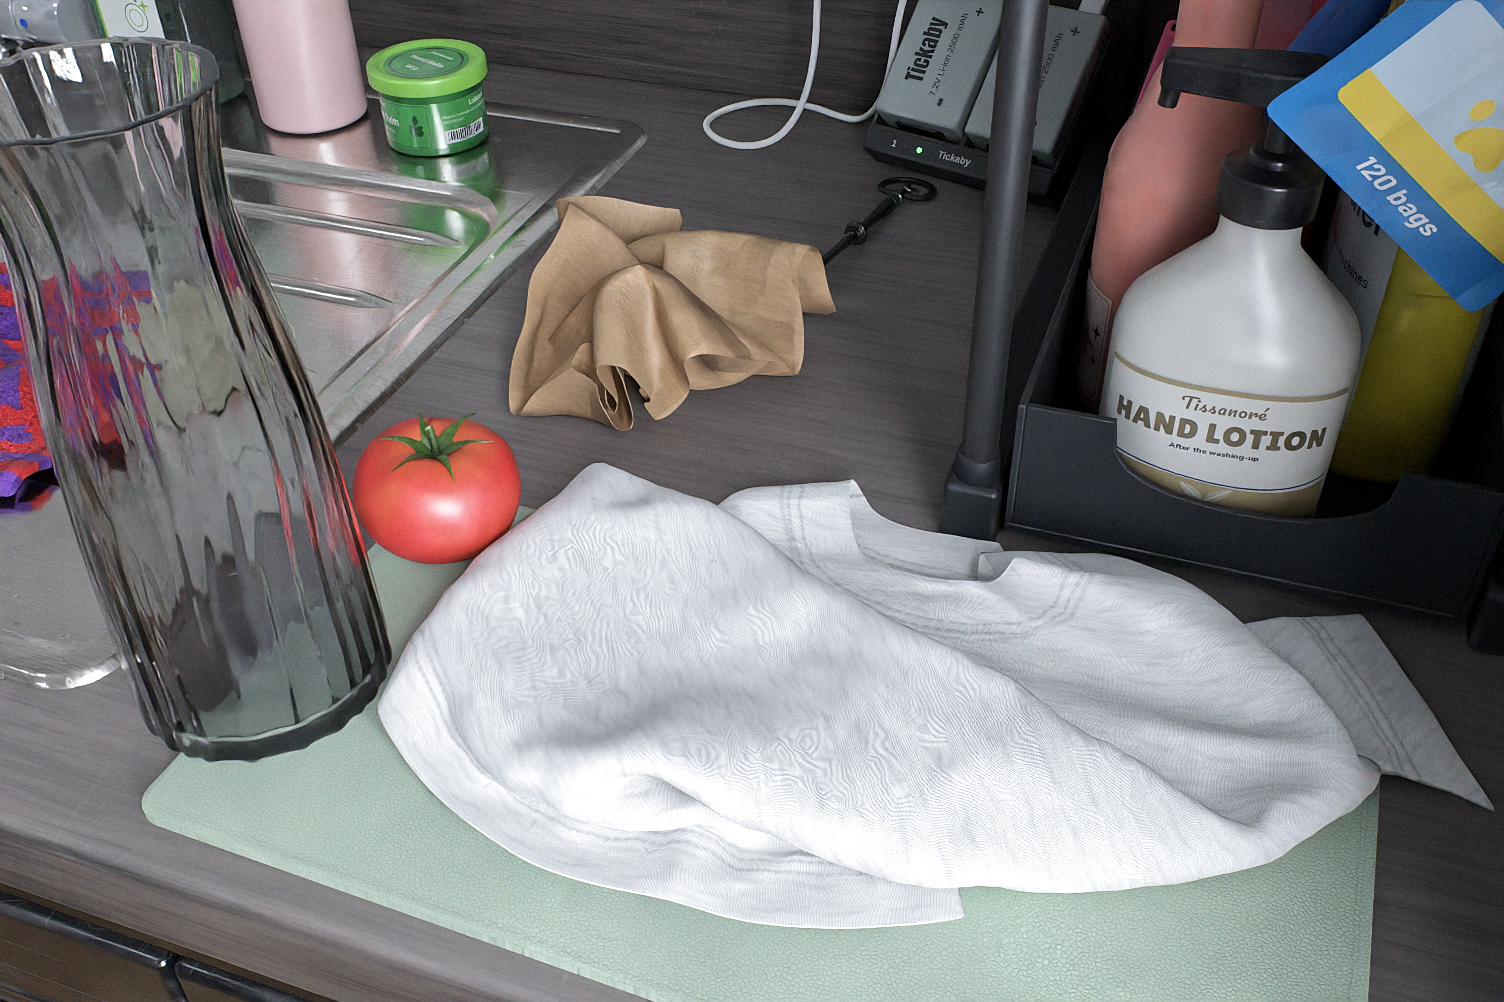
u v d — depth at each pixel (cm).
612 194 75.2
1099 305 53.0
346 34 79.7
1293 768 40.9
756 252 60.0
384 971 39.1
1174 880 38.8
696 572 48.5
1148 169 48.9
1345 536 46.3
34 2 84.7
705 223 72.4
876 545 51.8
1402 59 35.4
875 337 63.5
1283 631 47.4
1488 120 35.2
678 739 40.2
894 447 56.9
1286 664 43.5
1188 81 42.2
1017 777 39.9
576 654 45.3
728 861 40.1
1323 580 47.6
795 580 47.4
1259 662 43.5
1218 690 43.8
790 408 59.2
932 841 38.7
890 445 57.0
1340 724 41.5
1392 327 47.9
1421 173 36.9
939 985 37.3
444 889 39.9
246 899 40.3
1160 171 48.6
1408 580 46.5
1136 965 37.6
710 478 55.4
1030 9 40.1
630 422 56.4
